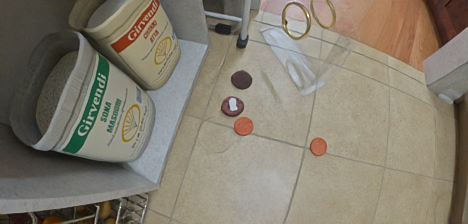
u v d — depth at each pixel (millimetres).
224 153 588
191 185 558
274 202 541
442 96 625
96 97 301
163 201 541
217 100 639
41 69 289
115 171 457
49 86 295
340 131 604
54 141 224
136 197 542
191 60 640
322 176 561
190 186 557
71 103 240
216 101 638
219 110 629
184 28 596
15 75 273
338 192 543
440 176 527
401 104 631
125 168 532
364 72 672
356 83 657
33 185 153
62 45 304
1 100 241
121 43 363
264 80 659
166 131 568
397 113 620
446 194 497
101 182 320
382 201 523
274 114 624
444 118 607
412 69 682
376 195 531
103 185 310
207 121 620
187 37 644
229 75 666
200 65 643
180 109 589
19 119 238
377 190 536
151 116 541
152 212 529
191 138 602
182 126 614
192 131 609
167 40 505
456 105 626
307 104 633
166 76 588
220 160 582
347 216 516
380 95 642
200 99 640
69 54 314
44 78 303
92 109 294
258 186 557
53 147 234
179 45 659
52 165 253
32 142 228
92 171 357
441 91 605
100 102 314
